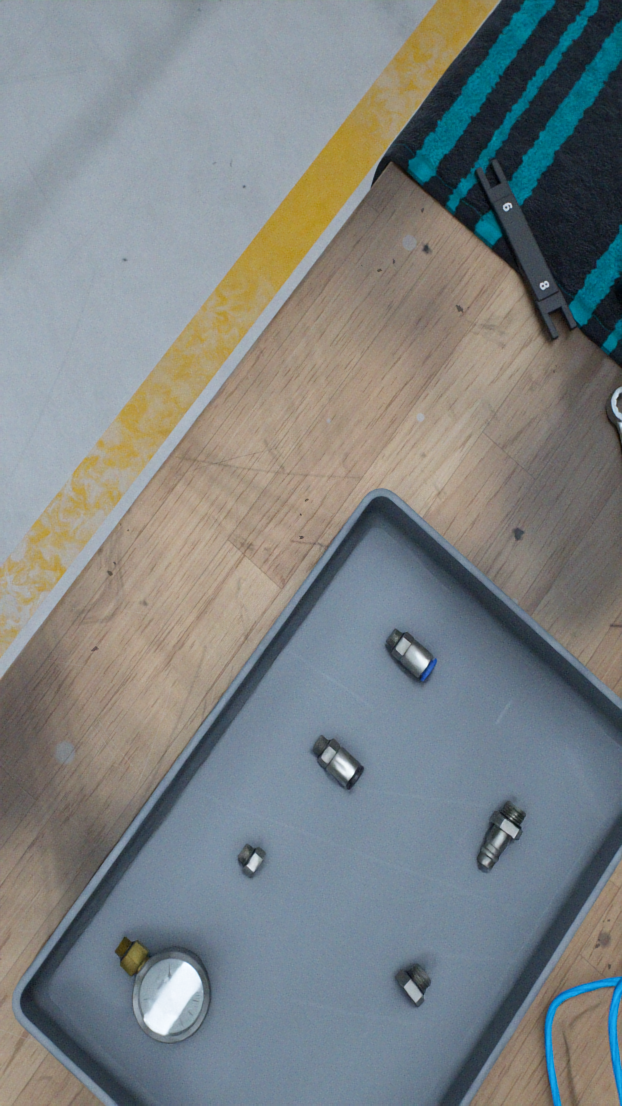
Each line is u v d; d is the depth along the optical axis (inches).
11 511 56.75
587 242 23.52
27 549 56.52
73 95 60.26
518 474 22.83
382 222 23.37
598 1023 21.39
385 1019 20.91
